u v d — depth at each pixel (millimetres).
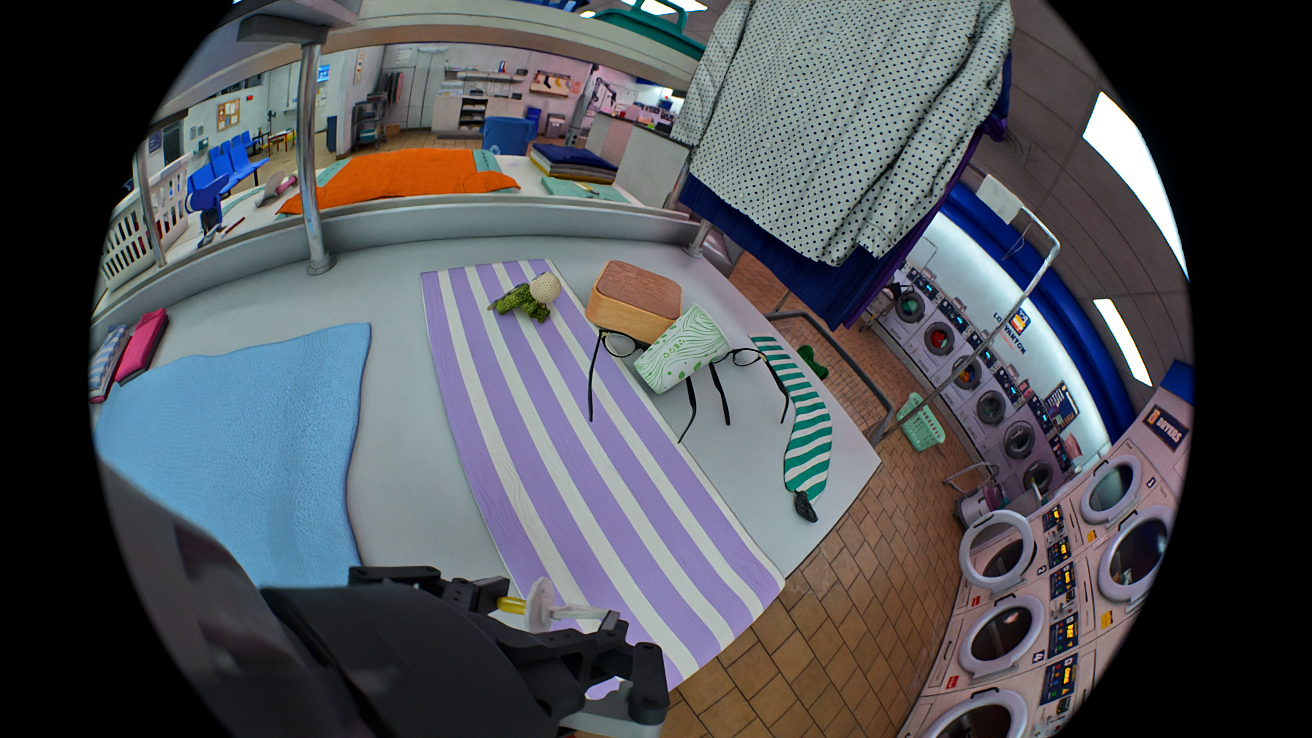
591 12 2692
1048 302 1781
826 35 214
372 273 384
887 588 1224
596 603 227
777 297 3291
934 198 212
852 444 505
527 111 5343
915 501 1829
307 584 122
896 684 756
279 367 220
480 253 509
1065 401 1943
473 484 260
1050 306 1760
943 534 1675
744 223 515
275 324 249
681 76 484
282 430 188
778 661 870
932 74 135
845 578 1227
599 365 420
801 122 307
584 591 231
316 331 274
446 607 56
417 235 464
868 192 277
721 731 618
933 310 3304
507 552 231
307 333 271
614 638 109
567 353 415
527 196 585
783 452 431
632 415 383
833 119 269
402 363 313
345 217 350
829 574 1226
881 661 877
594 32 345
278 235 267
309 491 174
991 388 2634
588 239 672
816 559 1273
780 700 733
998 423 2514
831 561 1284
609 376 413
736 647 897
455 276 440
